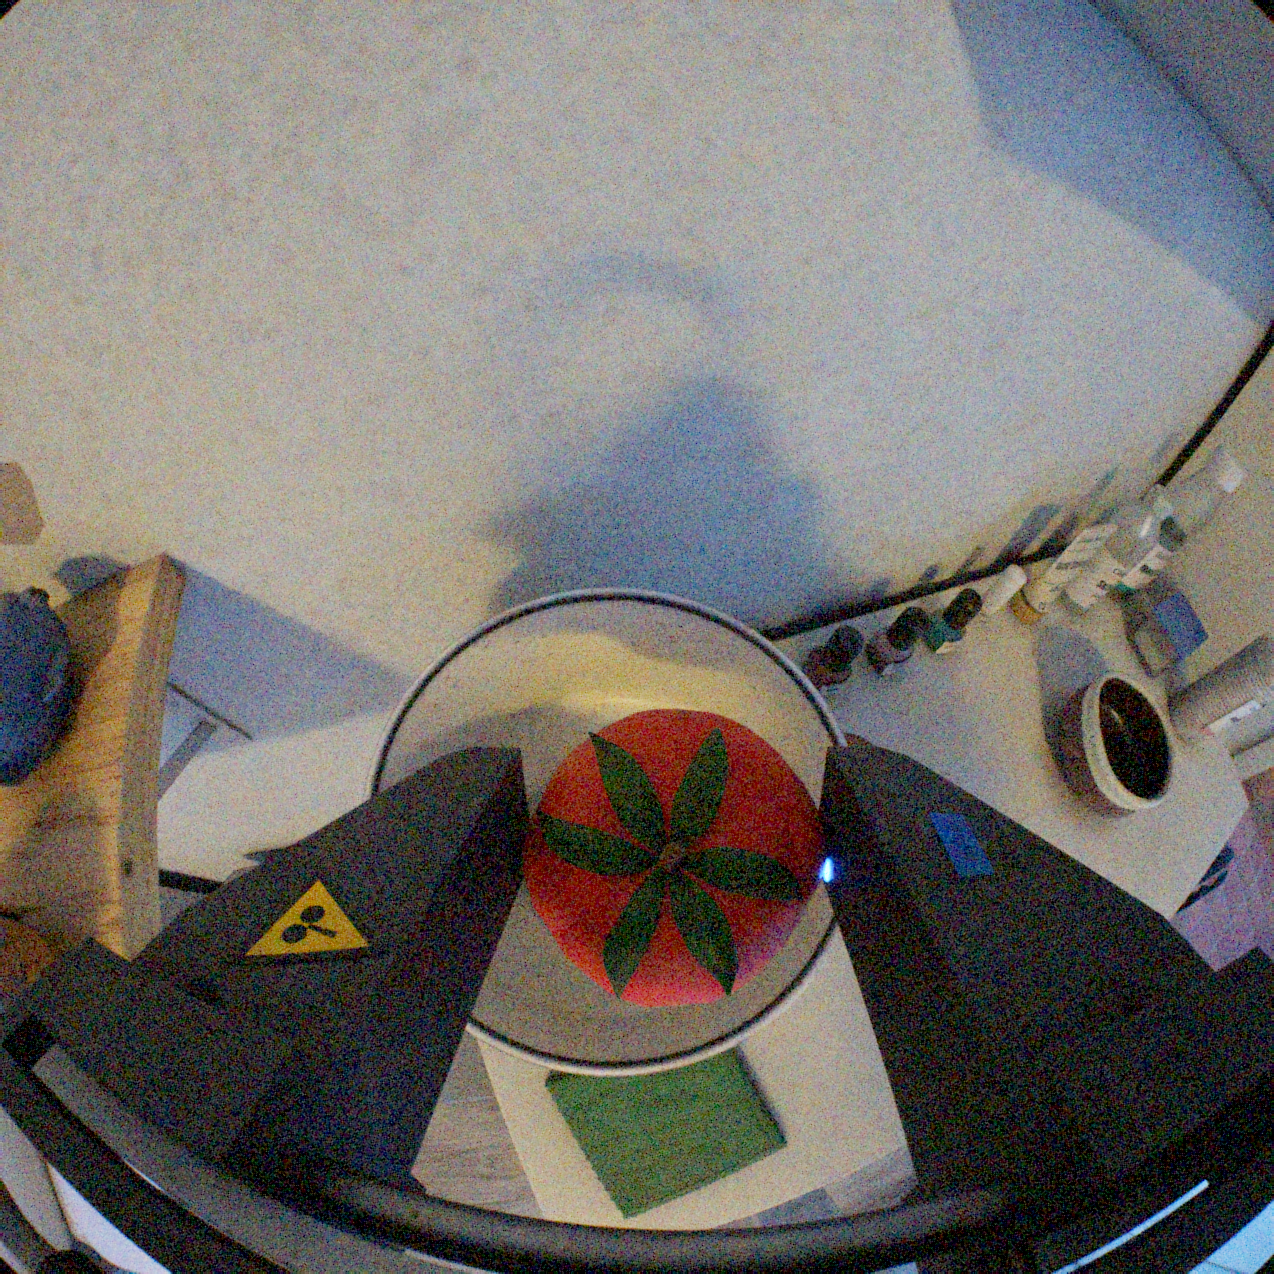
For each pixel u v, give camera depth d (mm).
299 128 68
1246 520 292
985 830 62
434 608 257
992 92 83
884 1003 54
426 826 71
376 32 54
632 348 166
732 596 343
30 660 98
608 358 167
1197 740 317
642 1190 186
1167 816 297
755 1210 183
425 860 63
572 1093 218
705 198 121
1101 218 126
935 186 121
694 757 84
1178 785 311
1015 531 398
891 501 298
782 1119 218
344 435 156
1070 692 362
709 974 72
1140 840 290
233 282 95
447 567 234
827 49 77
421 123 80
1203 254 132
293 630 231
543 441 191
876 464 261
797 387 200
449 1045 53
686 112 95
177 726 261
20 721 91
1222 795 299
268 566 191
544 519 229
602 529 247
